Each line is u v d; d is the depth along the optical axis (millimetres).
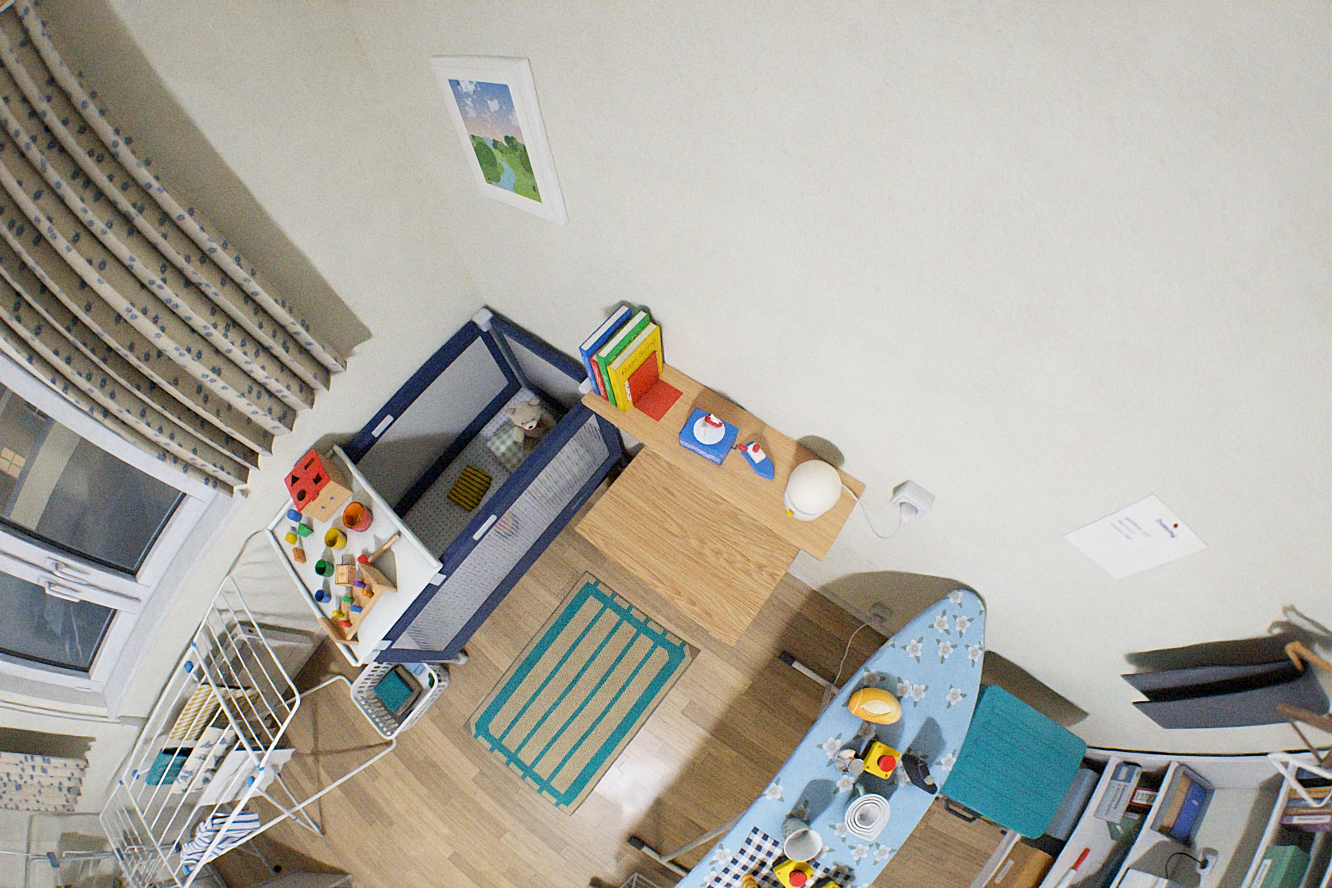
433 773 1582
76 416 618
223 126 629
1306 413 164
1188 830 477
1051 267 371
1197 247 217
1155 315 299
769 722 1625
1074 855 807
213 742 887
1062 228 331
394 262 1292
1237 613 349
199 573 1122
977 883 1100
